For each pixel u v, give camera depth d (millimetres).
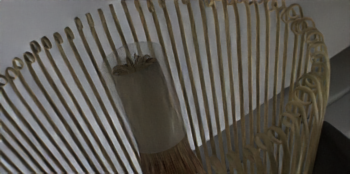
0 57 318
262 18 338
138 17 322
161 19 325
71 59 327
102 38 324
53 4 308
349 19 350
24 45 317
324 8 342
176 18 327
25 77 328
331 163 102
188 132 372
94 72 335
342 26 352
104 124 356
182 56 341
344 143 103
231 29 337
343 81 427
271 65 357
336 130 108
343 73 432
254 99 368
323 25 349
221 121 373
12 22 309
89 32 321
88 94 342
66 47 323
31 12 308
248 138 445
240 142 447
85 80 336
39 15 310
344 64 437
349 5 345
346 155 98
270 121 443
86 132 356
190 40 336
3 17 306
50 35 317
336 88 426
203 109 365
